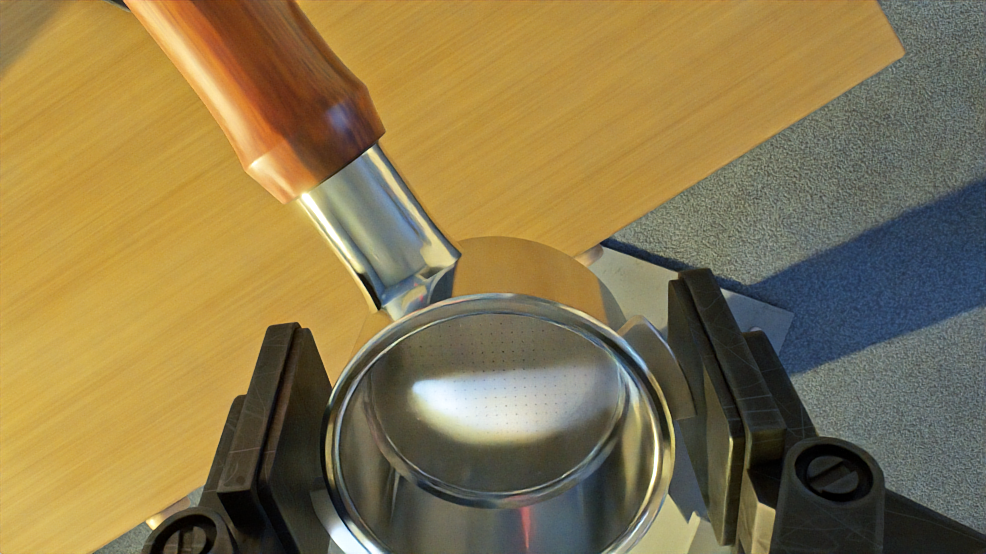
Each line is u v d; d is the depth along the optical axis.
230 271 0.430
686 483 0.679
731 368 0.110
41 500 0.444
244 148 0.122
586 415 0.146
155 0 0.113
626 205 0.420
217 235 0.428
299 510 0.120
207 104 0.122
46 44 0.423
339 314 0.430
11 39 0.424
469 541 0.140
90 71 0.424
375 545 0.127
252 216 0.427
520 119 0.418
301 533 0.119
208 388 0.435
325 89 0.119
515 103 0.418
